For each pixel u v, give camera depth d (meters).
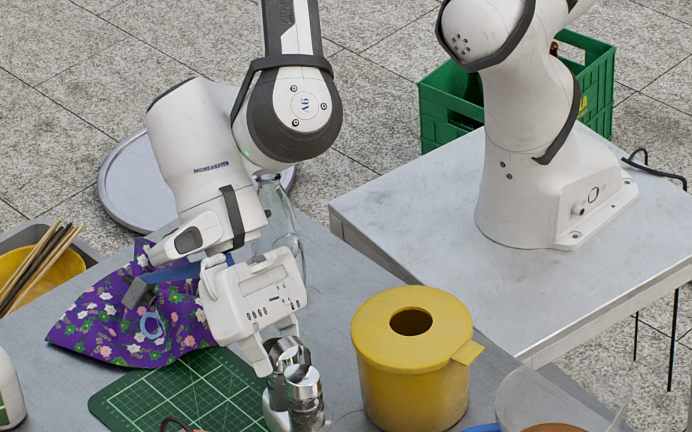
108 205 3.293
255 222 1.661
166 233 2.042
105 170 3.391
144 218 3.266
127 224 3.246
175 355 1.828
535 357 1.883
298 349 1.722
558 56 3.341
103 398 1.807
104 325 1.884
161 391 1.809
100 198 3.317
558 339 1.890
